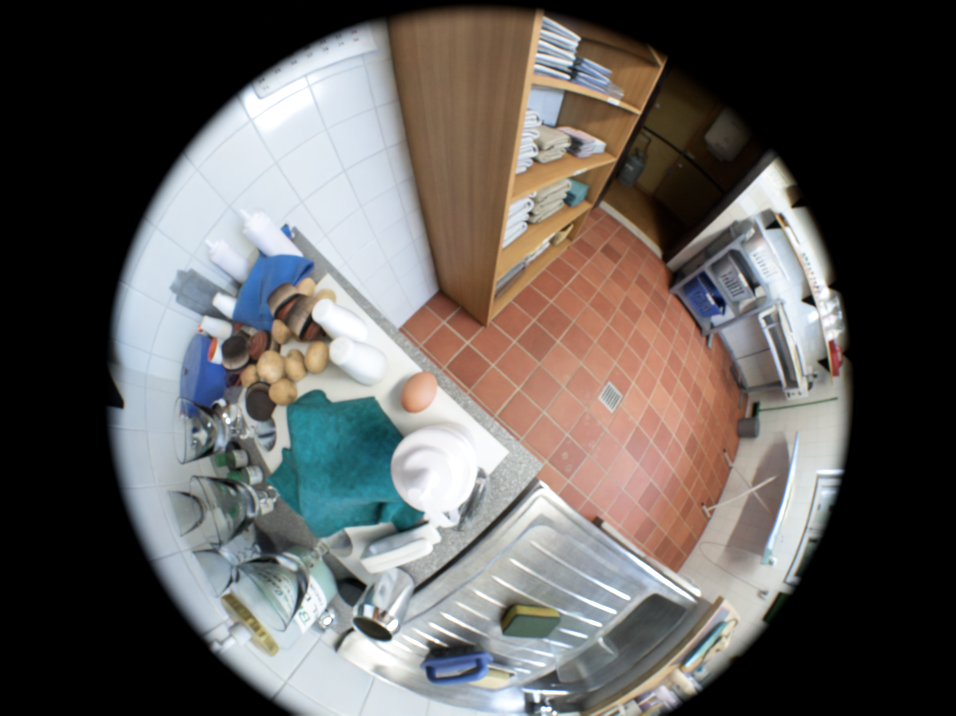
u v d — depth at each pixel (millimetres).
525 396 1211
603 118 398
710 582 564
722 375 1310
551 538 272
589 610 240
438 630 229
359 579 230
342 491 208
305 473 204
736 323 1104
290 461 235
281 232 238
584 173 789
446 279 1104
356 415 239
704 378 1289
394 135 328
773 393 876
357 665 135
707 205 1097
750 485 792
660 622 247
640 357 1282
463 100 195
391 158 400
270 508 224
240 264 245
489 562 257
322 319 207
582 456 1162
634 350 1289
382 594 170
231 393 270
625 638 288
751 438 1037
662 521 1079
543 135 393
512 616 222
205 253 155
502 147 287
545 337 1275
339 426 234
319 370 261
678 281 1335
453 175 439
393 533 250
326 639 158
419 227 761
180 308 149
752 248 450
